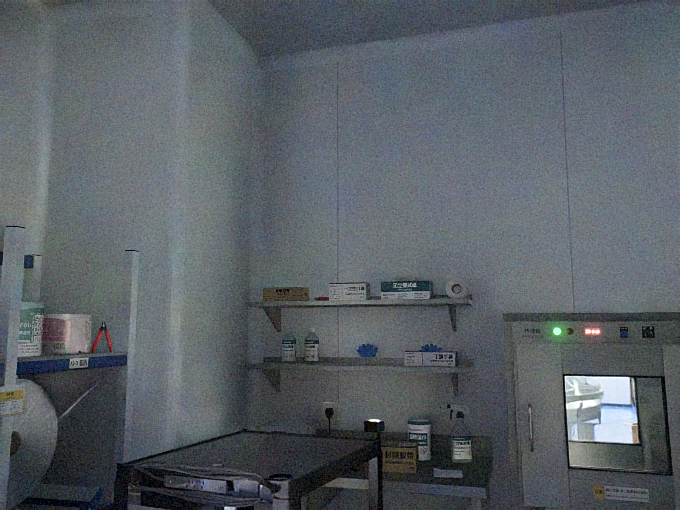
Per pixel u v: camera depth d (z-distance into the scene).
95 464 2.606
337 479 2.455
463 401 2.933
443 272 3.037
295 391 3.178
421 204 3.111
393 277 3.105
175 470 1.644
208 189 2.896
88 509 2.325
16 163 2.756
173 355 2.580
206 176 2.883
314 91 3.361
